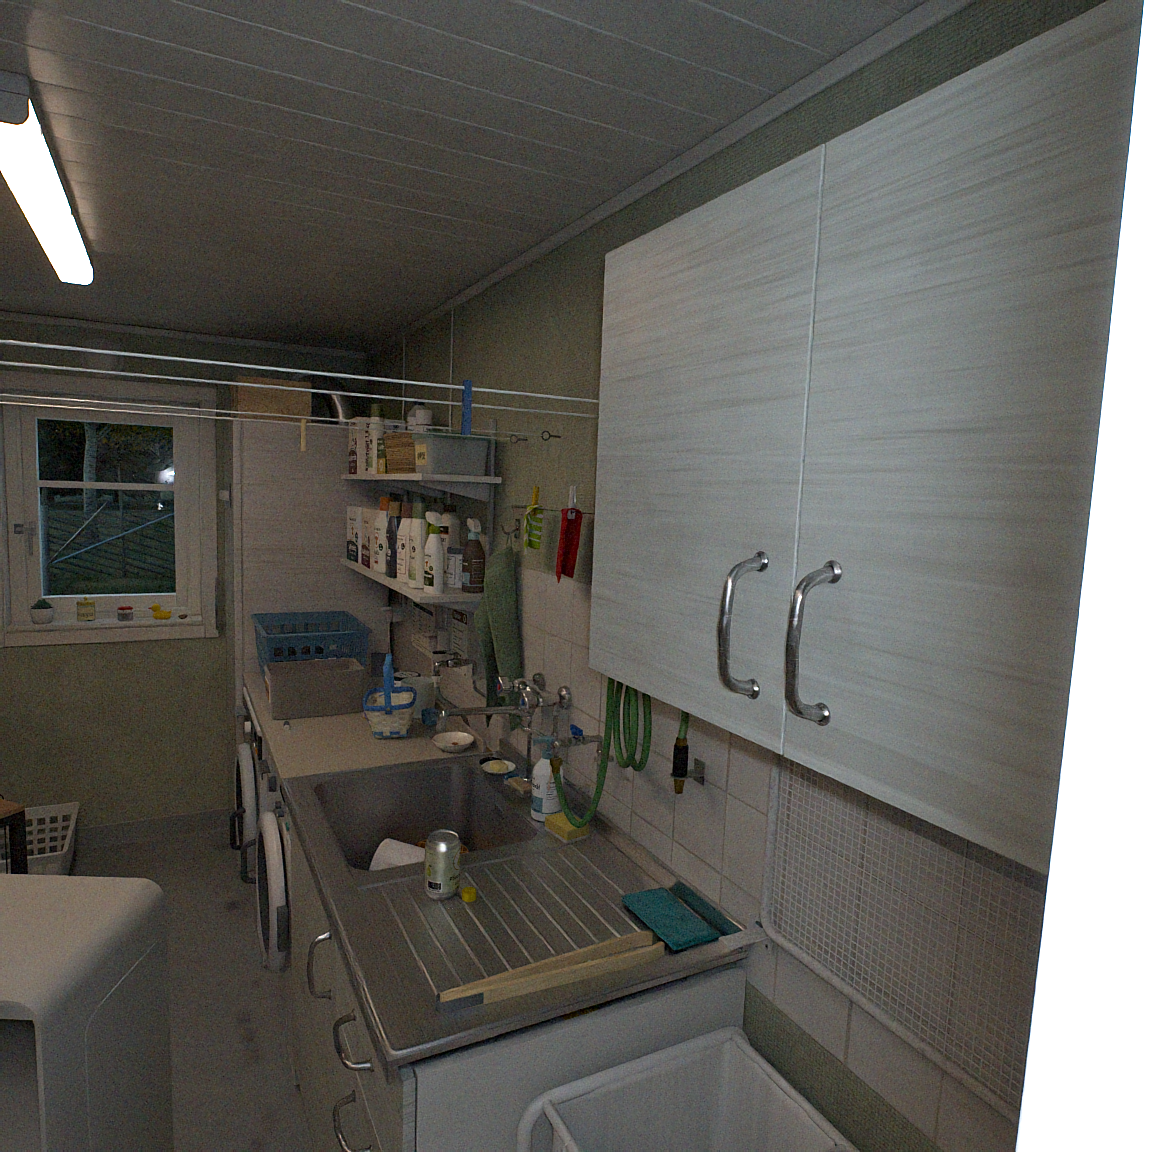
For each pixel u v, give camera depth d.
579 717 1.857
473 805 2.104
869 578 0.641
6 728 3.242
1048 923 0.074
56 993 1.200
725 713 0.811
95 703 3.385
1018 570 0.527
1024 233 0.519
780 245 0.726
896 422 0.614
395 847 1.915
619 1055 1.211
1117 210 0.467
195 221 1.922
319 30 1.088
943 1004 0.984
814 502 0.694
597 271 1.743
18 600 3.300
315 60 1.166
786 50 1.092
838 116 1.113
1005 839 0.539
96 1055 1.295
